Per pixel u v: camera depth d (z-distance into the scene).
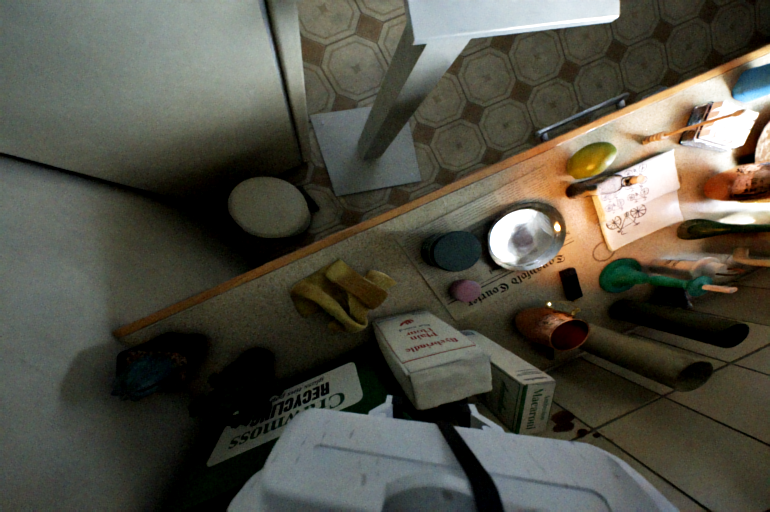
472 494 0.102
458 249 0.394
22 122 0.376
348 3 1.037
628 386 0.473
